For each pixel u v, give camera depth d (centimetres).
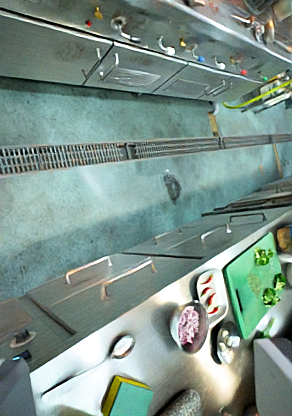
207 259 78.1
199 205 212.3
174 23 105.9
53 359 44.4
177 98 211.3
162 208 183.5
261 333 88.6
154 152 185.7
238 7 134.9
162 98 198.9
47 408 42.8
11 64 102.9
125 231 159.7
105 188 154.0
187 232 146.7
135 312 56.8
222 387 73.1
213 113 236.0
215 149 240.7
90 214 145.2
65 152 140.3
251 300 86.8
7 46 92.4
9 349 59.6
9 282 114.5
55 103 139.9
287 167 352.6
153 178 181.5
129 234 161.4
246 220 138.3
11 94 125.3
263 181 297.5
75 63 113.3
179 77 154.5
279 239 107.9
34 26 86.2
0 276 112.5
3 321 78.0
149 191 177.3
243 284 84.8
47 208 129.7
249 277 87.6
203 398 67.5
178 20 99.6
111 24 97.1
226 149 253.9
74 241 136.9
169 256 106.3
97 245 145.6
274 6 165.7
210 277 74.2
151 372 57.6
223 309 76.1
